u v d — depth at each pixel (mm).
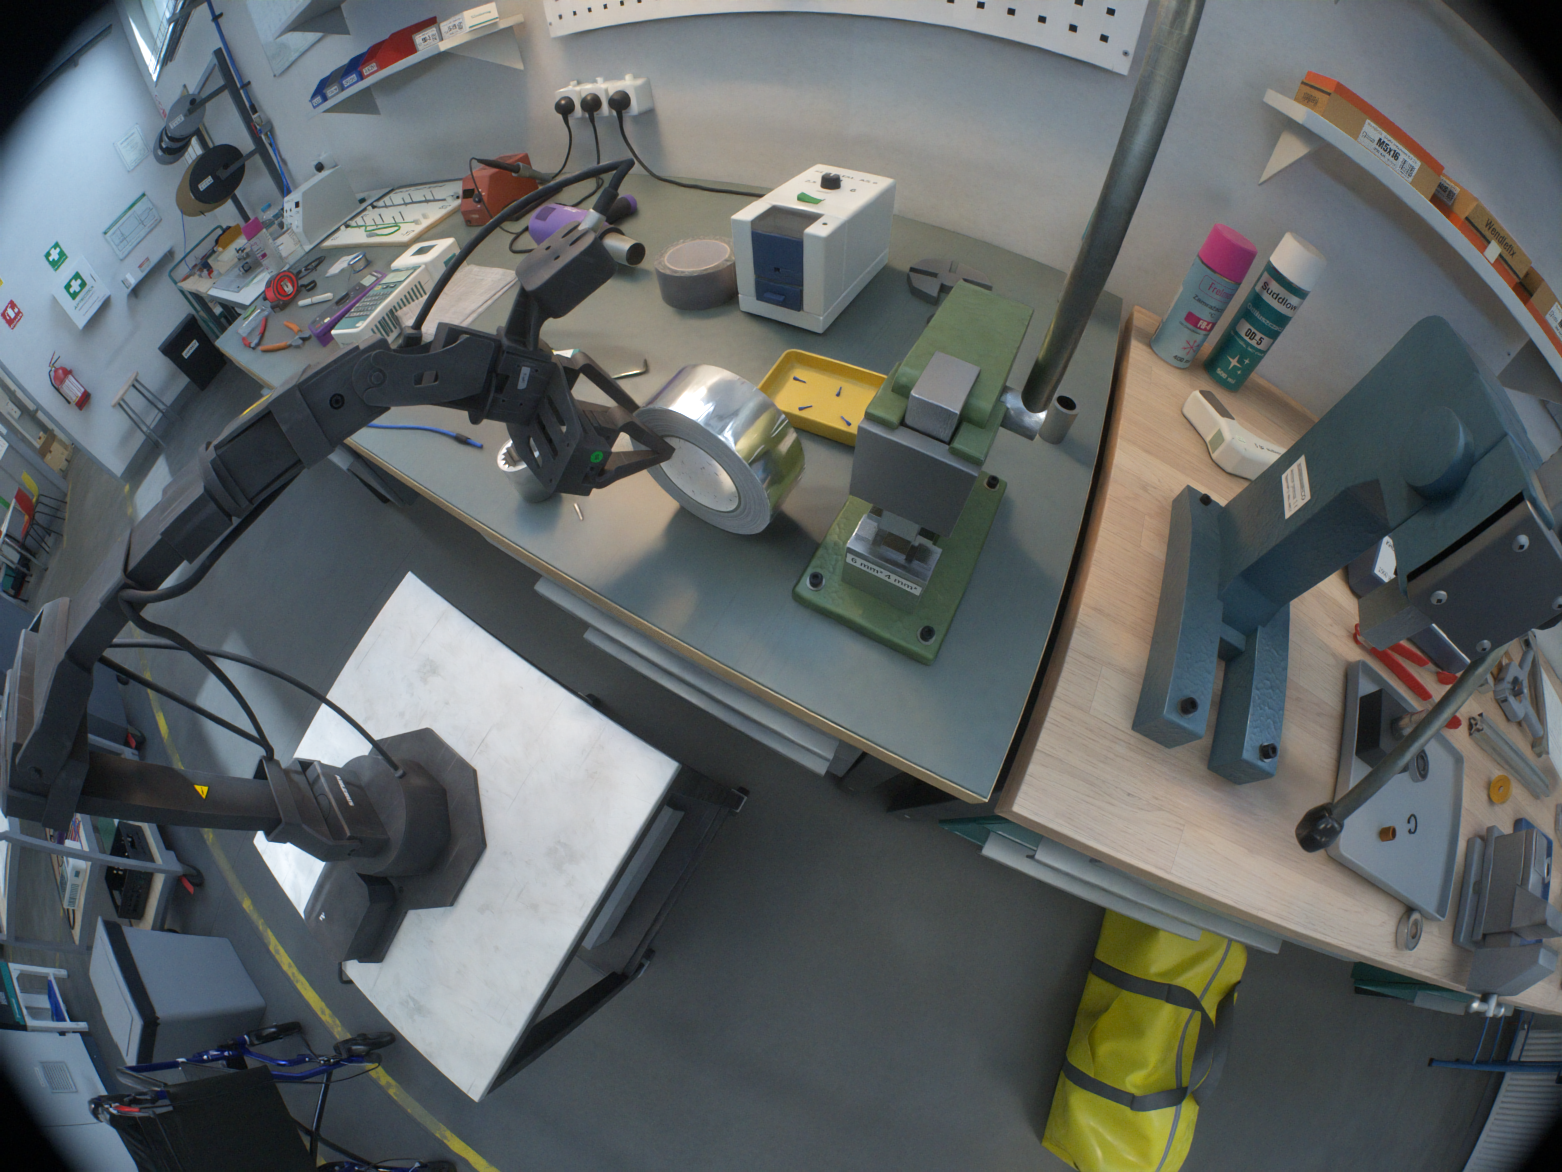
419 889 423
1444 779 296
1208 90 302
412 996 376
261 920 921
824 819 1145
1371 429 196
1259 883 295
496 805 475
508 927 422
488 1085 344
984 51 412
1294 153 254
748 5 426
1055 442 475
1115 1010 776
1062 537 432
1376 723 311
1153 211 487
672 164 774
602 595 412
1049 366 214
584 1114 817
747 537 432
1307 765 332
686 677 583
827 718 370
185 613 1377
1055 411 444
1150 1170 478
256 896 953
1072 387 516
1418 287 283
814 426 466
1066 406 456
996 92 458
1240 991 867
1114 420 526
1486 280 135
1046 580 414
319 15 372
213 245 1760
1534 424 217
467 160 896
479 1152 722
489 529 445
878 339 541
